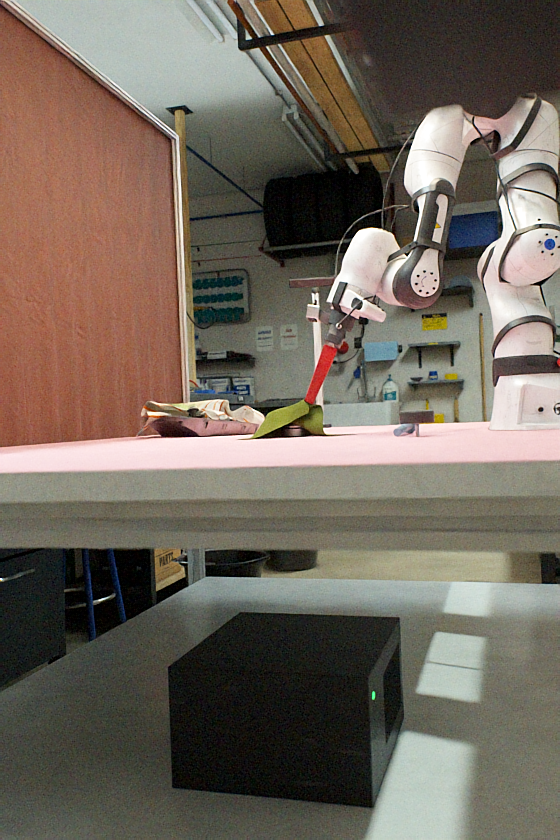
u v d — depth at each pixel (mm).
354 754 1107
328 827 1057
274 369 6744
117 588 2785
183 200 4971
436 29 134
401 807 1102
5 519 816
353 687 1106
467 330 6284
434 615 2109
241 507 733
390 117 173
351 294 1582
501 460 664
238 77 4550
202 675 1169
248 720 1150
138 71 4427
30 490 784
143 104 4883
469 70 151
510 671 1644
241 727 1153
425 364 6382
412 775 1196
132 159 2466
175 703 1182
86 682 1683
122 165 2394
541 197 1479
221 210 6857
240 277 6752
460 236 5953
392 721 1286
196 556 2705
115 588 2785
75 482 770
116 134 2372
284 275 6705
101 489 762
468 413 6292
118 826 1083
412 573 3794
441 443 1042
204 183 6546
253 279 6784
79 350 2120
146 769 1253
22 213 1897
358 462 713
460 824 1053
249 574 2854
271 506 725
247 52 4188
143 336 2489
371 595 2365
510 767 1211
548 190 1490
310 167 6237
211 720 1166
